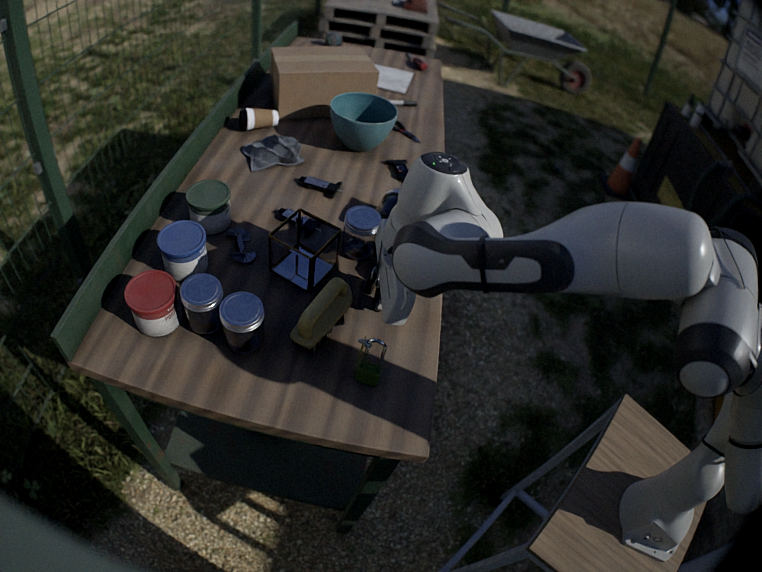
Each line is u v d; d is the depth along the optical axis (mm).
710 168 1832
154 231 1001
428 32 3583
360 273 954
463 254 531
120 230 883
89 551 104
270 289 909
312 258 840
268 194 1113
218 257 959
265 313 868
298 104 1338
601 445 774
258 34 3027
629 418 814
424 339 848
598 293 457
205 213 958
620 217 418
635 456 746
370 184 1166
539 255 461
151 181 2239
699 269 342
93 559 103
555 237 458
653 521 560
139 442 1059
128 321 828
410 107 1490
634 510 621
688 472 513
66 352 732
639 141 2562
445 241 552
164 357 782
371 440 703
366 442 700
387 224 739
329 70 1281
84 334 790
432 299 917
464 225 601
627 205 424
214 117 1236
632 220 403
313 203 1099
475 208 622
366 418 730
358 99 1284
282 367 790
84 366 749
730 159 1987
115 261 871
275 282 923
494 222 627
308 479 1282
